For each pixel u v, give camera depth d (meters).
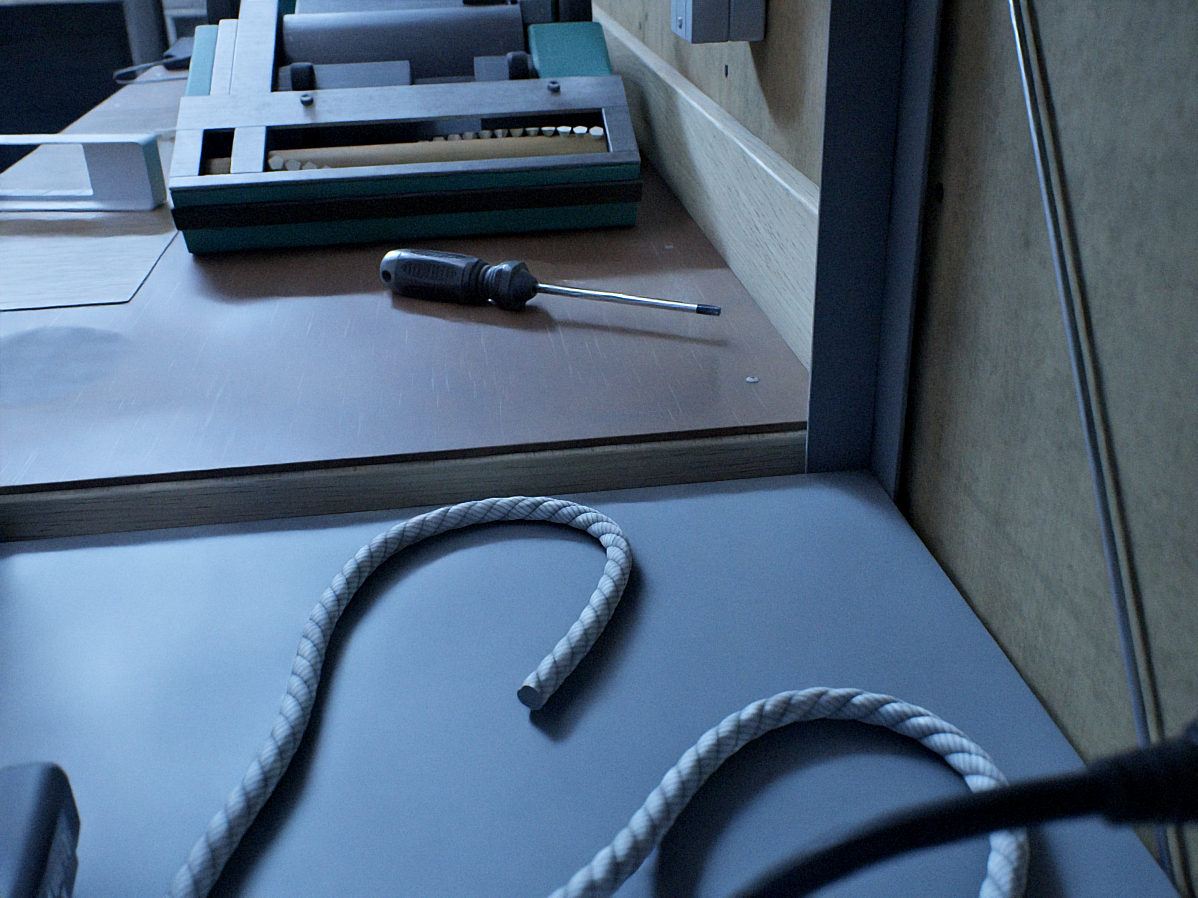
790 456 0.604
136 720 0.434
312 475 0.576
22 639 0.483
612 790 0.394
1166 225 0.345
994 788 0.188
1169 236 0.344
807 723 0.421
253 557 0.536
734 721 0.406
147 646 0.476
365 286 0.818
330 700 0.441
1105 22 0.368
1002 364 0.459
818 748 0.409
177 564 0.532
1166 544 0.358
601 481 0.597
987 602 0.491
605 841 0.373
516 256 0.871
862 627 0.473
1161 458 0.357
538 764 0.406
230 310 0.781
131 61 3.590
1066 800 0.185
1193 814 0.185
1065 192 0.401
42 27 3.520
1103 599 0.398
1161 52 0.340
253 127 0.892
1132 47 0.355
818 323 0.560
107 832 0.383
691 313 0.749
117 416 0.632
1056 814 0.185
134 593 0.511
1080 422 0.403
